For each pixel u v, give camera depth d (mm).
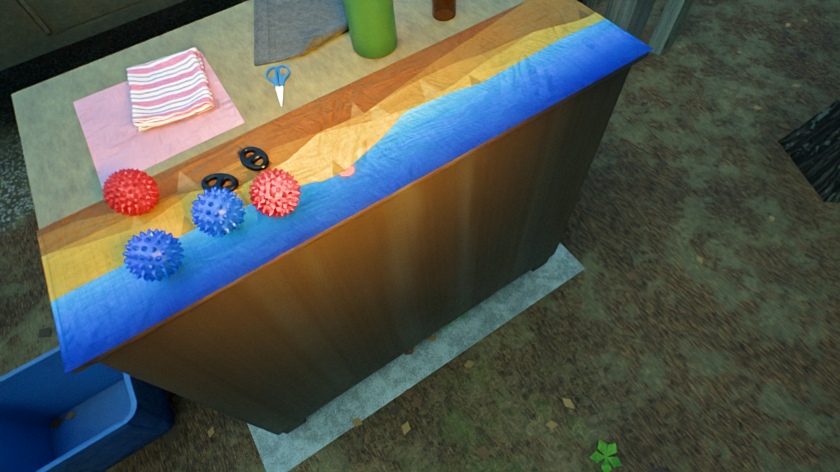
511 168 1071
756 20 2627
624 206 2007
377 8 935
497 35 1054
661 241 1902
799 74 2371
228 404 1132
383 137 905
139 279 766
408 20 1109
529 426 1556
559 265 1872
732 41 2543
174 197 857
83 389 1656
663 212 1977
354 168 866
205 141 933
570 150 1185
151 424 1492
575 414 1567
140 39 2927
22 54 2142
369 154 883
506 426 1561
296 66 1043
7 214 2215
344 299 1075
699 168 2091
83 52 2892
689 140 2183
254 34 1113
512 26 1068
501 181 1091
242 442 1589
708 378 1601
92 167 914
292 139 918
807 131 2010
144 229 822
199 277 761
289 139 919
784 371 1597
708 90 2352
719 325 1699
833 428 1493
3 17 1987
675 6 2296
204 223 747
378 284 1119
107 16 2217
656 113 2290
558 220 1541
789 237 1874
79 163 923
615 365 1646
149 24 3012
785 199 1972
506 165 1047
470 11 1112
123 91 1034
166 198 857
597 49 1005
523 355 1687
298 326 1043
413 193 911
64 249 810
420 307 1399
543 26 1061
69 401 1658
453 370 1674
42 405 1598
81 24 2182
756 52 2482
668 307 1748
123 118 985
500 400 1608
